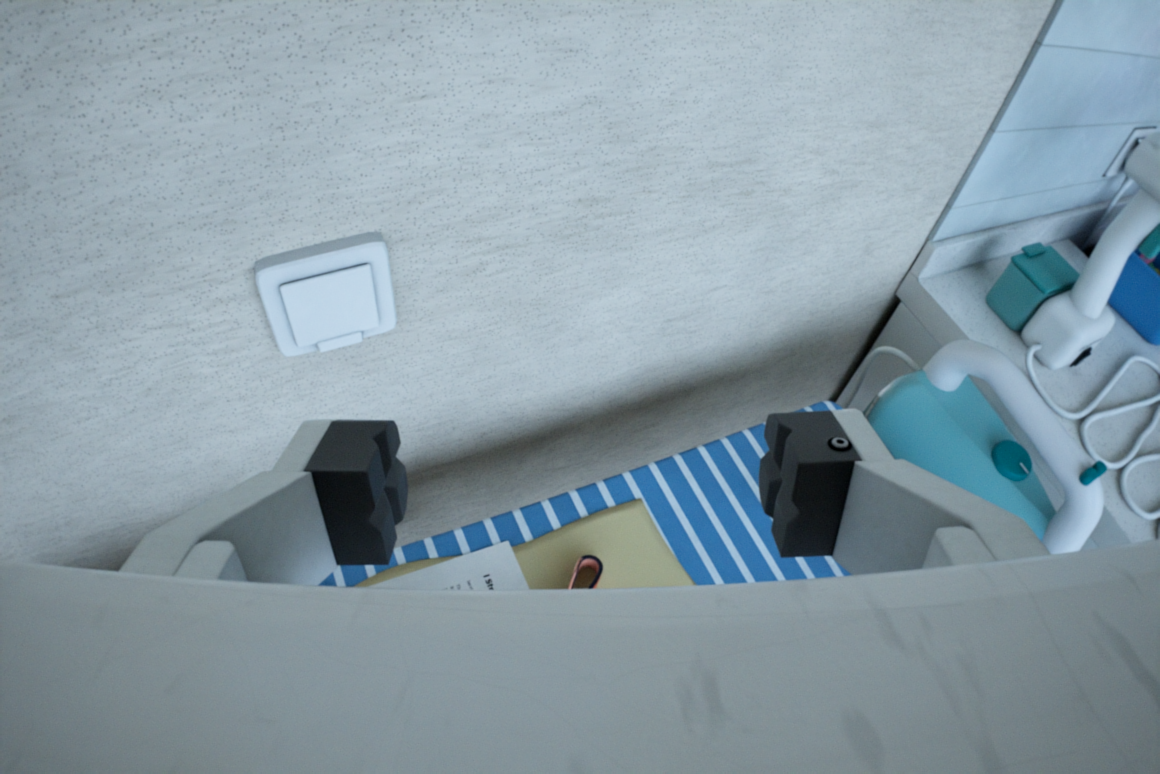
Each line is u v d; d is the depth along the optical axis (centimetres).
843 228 61.6
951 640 5.1
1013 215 73.7
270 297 38.7
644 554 51.7
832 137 50.6
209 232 34.7
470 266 45.9
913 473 8.7
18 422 37.5
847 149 52.6
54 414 38.6
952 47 47.4
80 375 37.4
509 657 5.2
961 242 70.9
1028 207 73.8
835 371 87.9
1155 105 68.0
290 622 5.4
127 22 24.3
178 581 5.9
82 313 34.3
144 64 26.1
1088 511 46.9
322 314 41.1
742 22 38.6
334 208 37.5
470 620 5.5
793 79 44.1
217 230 34.9
